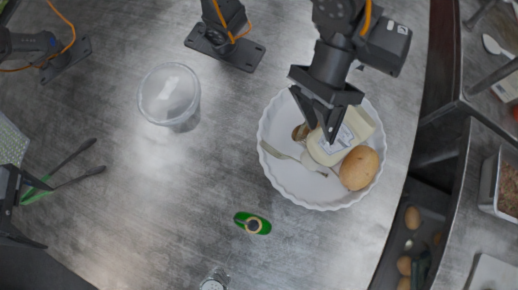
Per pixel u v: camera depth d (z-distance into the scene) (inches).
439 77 30.44
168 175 24.24
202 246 23.29
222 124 25.08
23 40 16.19
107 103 25.28
